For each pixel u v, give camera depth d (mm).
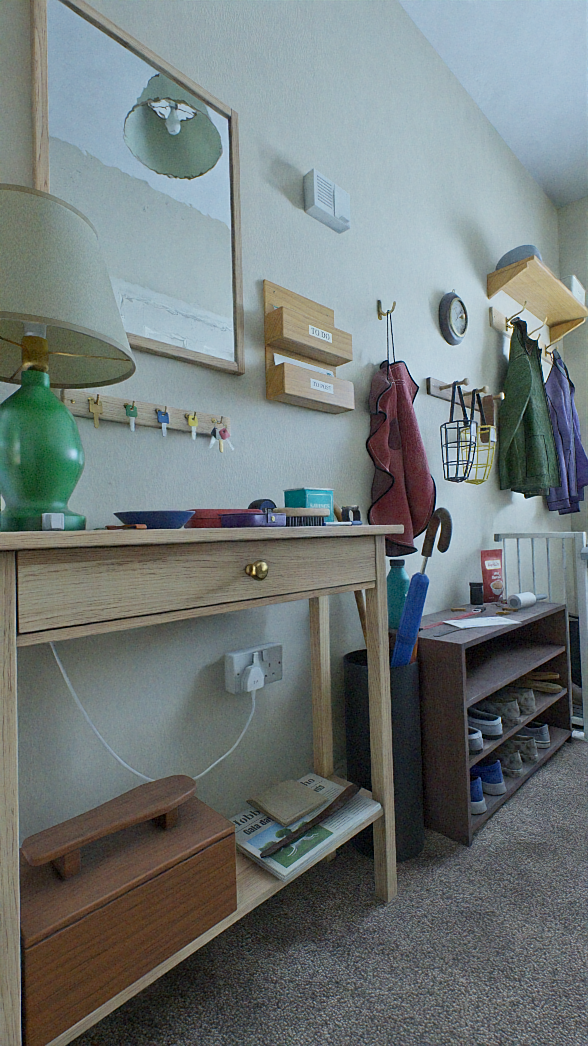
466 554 1866
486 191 2133
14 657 546
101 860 677
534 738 1598
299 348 1208
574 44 1850
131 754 906
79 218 652
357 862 1135
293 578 857
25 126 821
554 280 2129
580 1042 727
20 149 815
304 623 1238
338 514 1317
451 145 1917
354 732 1175
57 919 574
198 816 776
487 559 1831
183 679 989
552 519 2552
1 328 750
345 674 1213
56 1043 563
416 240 1700
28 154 823
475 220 2043
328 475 1326
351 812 979
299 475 1247
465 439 1768
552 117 2179
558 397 2434
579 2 1701
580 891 1025
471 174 2033
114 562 633
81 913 588
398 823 1130
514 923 948
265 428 1172
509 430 2019
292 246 1263
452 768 1207
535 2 1697
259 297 1176
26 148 821
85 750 849
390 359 1558
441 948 896
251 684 1039
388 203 1586
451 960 871
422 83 1775
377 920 965
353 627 1374
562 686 1737
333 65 1414
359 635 1391
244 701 1095
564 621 1732
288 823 941
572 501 2494
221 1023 771
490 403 1885
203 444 1046
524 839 1200
